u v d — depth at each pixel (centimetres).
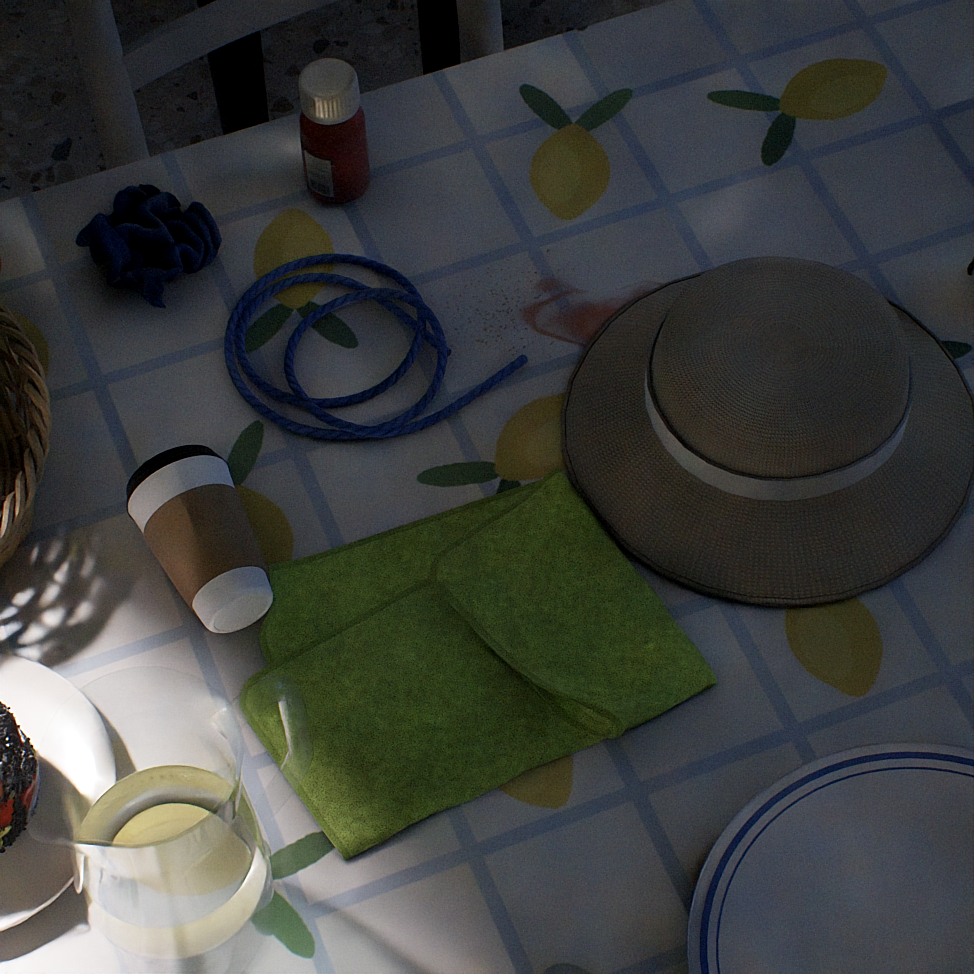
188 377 152.2
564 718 136.8
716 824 133.4
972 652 139.6
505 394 151.0
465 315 154.8
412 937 129.8
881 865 131.1
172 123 268.4
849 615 141.2
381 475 147.6
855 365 140.9
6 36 276.8
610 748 136.3
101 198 161.1
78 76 272.9
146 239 155.4
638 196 160.5
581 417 147.9
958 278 155.9
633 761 135.8
